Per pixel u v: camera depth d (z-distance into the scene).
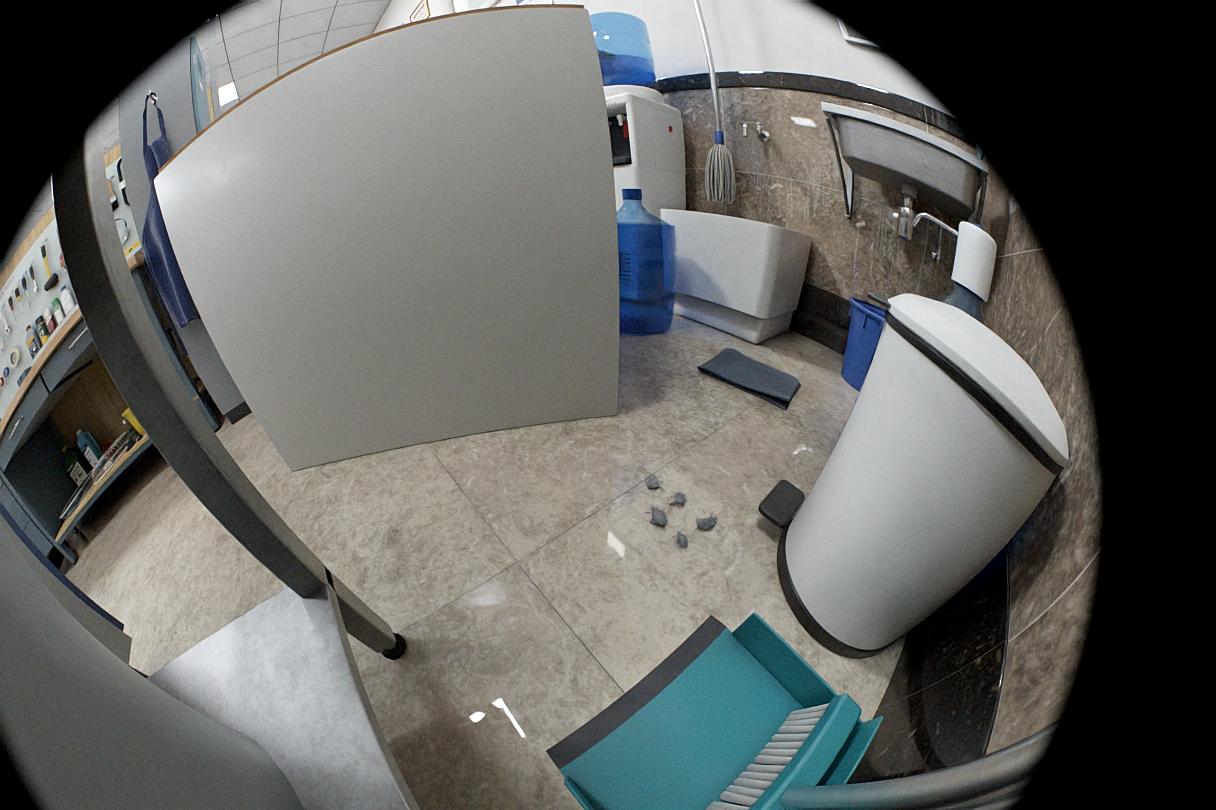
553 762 0.281
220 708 0.175
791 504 0.396
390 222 0.359
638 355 0.836
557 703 0.324
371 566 0.480
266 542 0.200
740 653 0.317
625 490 0.516
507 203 0.358
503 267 0.433
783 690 0.274
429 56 0.159
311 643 0.218
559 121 0.261
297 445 0.640
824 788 0.110
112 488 1.089
